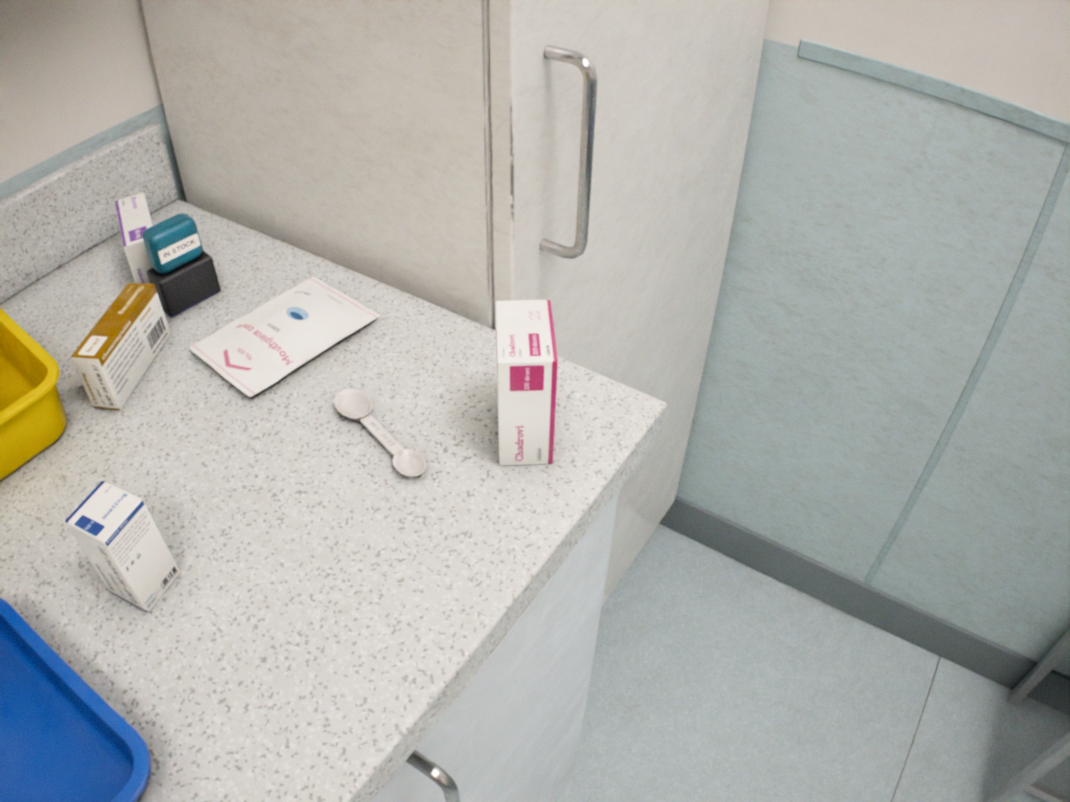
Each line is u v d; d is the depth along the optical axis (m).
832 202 1.008
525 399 0.474
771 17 0.905
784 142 0.998
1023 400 0.994
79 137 0.683
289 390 0.566
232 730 0.372
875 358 1.106
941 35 0.796
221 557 0.454
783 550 1.442
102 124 0.700
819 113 0.945
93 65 0.662
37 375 0.532
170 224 0.599
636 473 1.176
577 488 0.500
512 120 0.517
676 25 0.678
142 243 0.624
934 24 0.793
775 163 1.024
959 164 0.873
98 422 0.538
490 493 0.496
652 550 1.560
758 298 1.169
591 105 0.519
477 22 0.481
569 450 0.525
